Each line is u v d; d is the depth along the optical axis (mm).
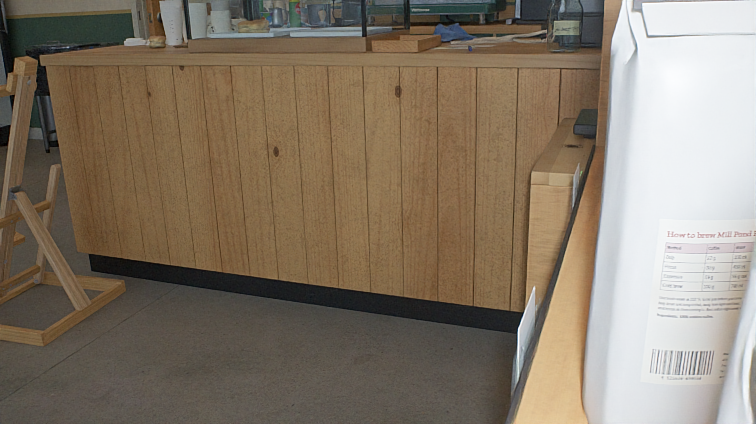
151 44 2570
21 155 2274
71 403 1872
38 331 2193
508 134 1966
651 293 281
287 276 2404
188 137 2376
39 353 2148
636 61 264
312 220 2296
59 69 2496
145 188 2518
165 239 2558
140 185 2522
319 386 1931
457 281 2170
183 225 2505
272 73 2181
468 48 1997
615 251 294
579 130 1281
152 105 2391
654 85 258
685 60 252
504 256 2086
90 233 2693
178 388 1937
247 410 1826
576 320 456
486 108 1966
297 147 2231
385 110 2081
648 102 261
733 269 273
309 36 2179
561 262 555
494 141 1988
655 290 280
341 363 2050
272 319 2345
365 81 2075
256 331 2263
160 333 2265
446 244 2144
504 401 1831
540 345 426
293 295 2468
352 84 2094
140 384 1962
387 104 2072
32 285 2664
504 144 1979
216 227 2452
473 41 2268
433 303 2269
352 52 2058
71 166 2621
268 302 2477
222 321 2339
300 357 2091
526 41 2224
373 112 2097
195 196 2444
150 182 2500
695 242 270
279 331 2259
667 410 295
